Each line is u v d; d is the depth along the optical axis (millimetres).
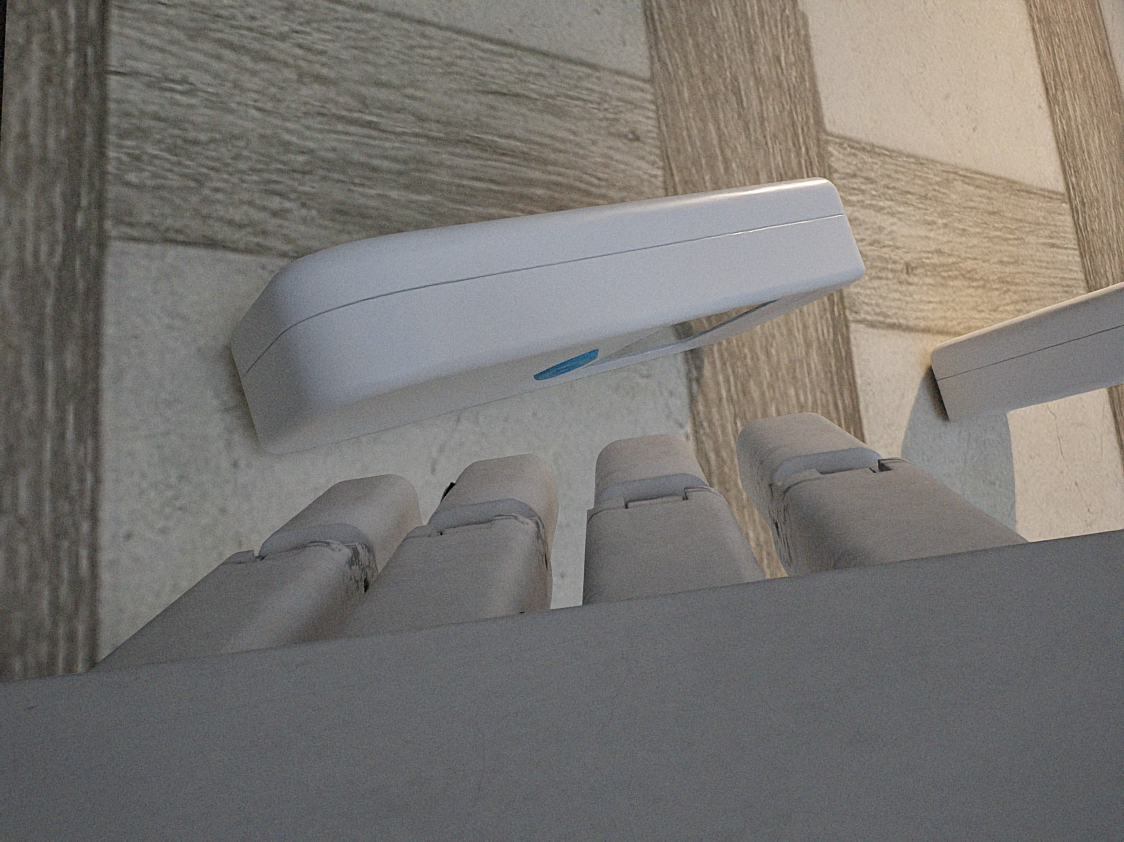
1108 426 368
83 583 173
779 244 206
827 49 325
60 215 184
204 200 200
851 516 79
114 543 177
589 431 239
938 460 308
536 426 231
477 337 161
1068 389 269
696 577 71
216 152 204
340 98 222
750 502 262
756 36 307
